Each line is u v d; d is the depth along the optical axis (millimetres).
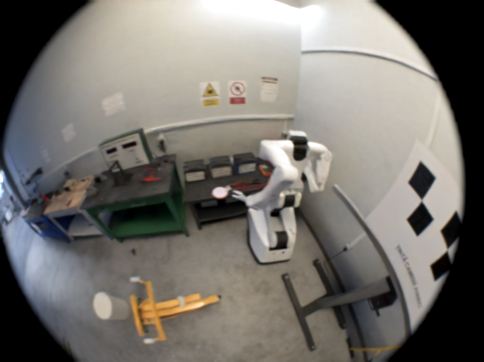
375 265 634
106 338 444
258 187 1451
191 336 789
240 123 1539
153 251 1495
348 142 907
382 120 513
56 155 910
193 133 1492
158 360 477
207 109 1343
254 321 927
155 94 1081
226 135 1607
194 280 1268
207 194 1391
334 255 1197
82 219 1518
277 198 1058
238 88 1247
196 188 1461
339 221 1142
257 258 1369
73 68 409
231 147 1735
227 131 1575
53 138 750
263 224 1383
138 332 693
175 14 525
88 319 518
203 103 1285
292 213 1467
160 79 993
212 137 1584
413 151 193
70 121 800
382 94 421
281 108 1491
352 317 670
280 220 1424
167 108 1221
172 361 511
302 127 1492
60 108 605
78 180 1301
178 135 1460
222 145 1687
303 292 1093
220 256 1491
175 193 2029
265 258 1284
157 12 441
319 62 844
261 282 1244
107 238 1540
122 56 666
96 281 1000
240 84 1219
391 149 505
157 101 1137
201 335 809
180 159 1675
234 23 721
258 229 1342
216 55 960
